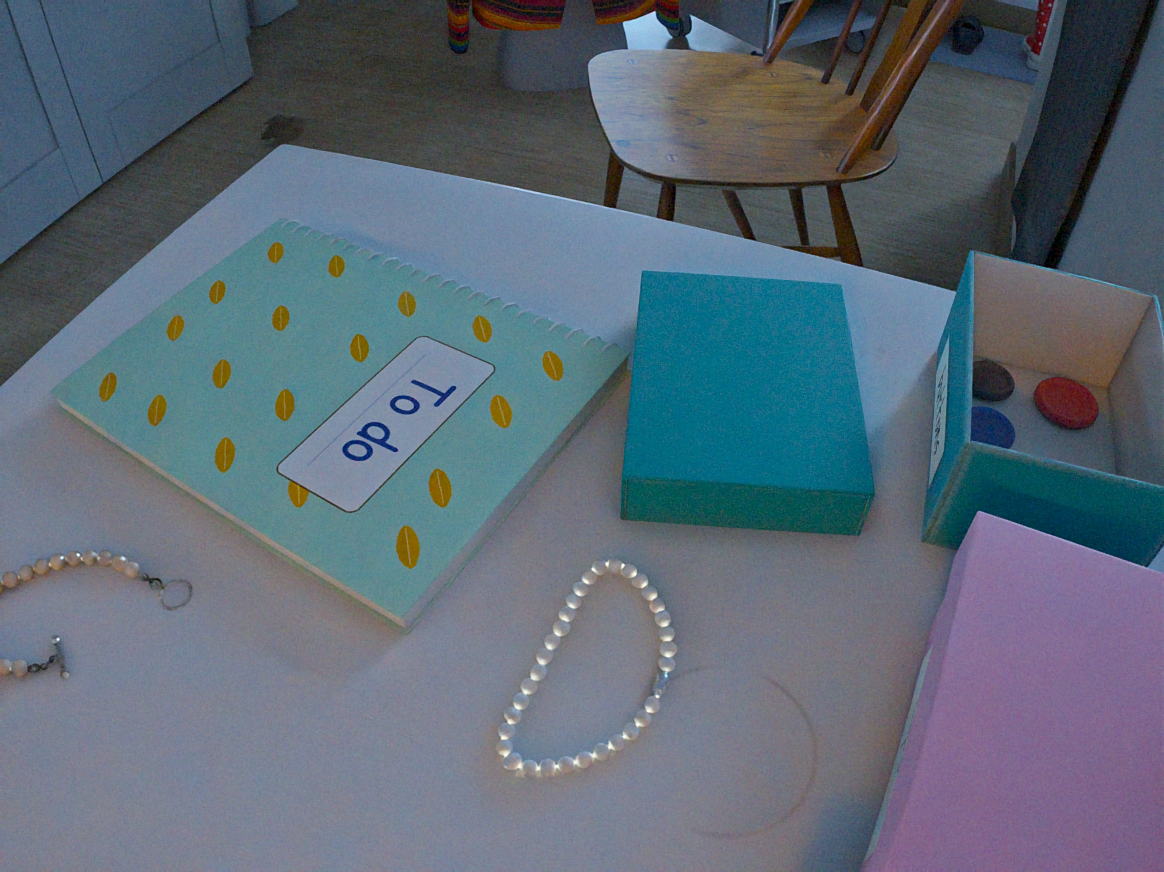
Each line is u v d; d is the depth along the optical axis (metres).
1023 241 1.264
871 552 0.302
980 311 0.352
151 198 1.854
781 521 0.304
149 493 0.321
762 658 0.274
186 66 2.013
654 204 1.790
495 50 2.337
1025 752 0.194
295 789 0.244
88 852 0.227
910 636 0.278
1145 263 0.681
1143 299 0.320
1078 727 0.197
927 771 0.192
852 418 0.312
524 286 0.403
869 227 1.739
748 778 0.247
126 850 0.228
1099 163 0.944
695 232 0.433
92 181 1.857
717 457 0.300
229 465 0.316
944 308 0.393
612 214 0.444
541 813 0.241
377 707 0.263
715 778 0.248
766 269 0.412
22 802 0.235
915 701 0.249
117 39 1.793
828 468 0.297
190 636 0.279
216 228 0.442
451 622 0.284
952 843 0.180
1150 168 0.720
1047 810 0.184
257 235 0.417
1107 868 0.173
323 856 0.231
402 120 2.059
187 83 2.036
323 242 0.411
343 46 2.392
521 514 0.314
